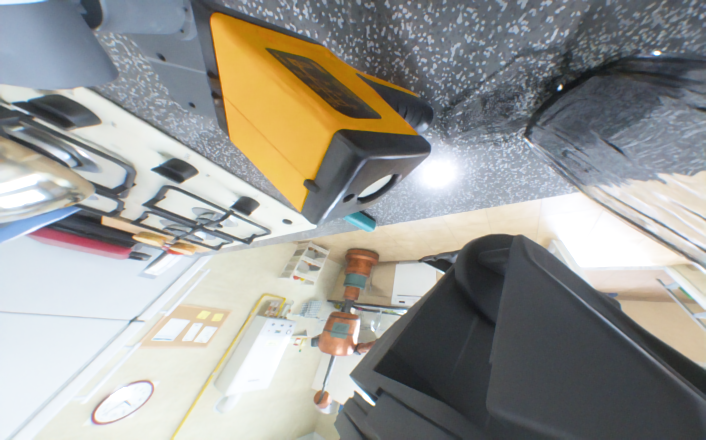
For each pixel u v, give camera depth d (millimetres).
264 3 114
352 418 53
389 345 65
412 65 130
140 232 607
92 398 1164
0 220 234
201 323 1648
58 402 671
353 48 127
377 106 55
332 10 112
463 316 78
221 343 1734
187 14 112
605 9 97
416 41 119
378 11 110
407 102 113
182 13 112
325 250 2735
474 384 62
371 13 111
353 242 2429
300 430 2090
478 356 68
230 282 1917
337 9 112
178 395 1445
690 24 98
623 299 2710
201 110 178
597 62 115
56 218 477
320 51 64
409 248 2324
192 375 1533
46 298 703
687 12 94
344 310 2137
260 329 1808
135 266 896
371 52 127
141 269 909
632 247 1562
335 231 410
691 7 93
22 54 63
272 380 1994
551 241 1637
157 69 151
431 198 258
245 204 308
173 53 138
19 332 649
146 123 211
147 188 348
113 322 806
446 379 60
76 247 618
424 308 76
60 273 738
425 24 112
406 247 2310
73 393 697
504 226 1569
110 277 830
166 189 313
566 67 119
